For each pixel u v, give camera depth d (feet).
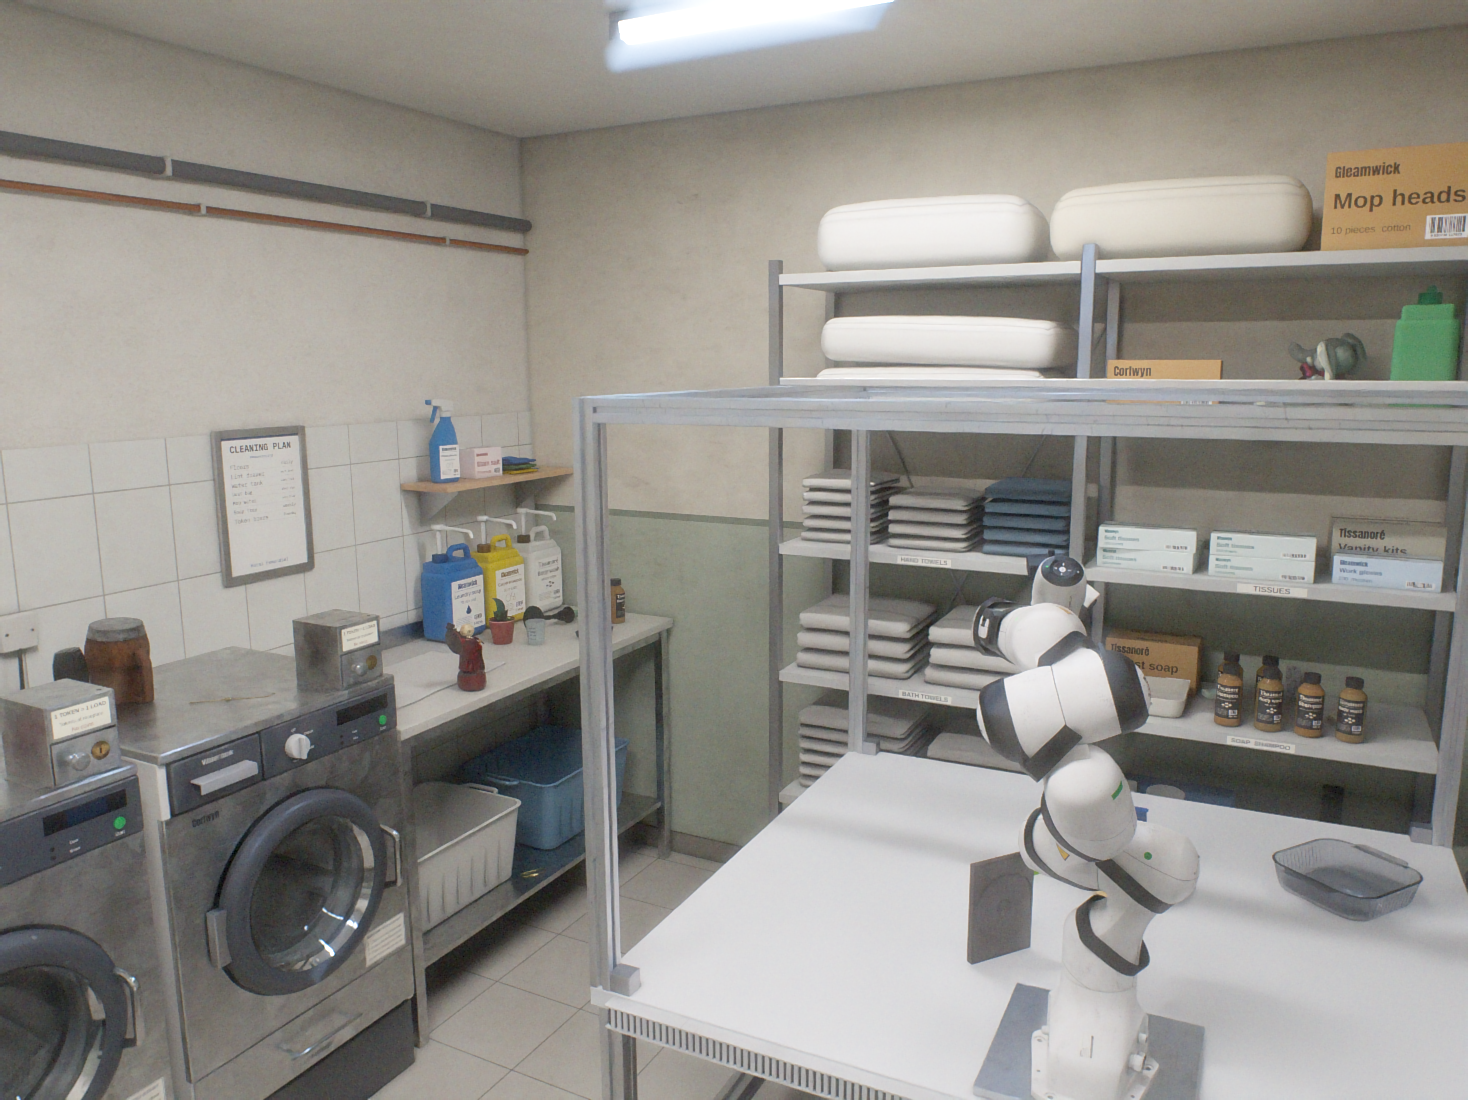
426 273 11.445
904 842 7.887
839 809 8.478
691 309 11.896
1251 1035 5.576
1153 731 8.813
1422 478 8.913
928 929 6.672
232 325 9.411
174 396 8.971
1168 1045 5.424
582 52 9.111
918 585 11.141
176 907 6.925
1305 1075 5.252
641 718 13.051
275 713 7.548
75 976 6.241
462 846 10.130
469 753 12.573
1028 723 4.471
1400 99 8.587
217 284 9.250
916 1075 5.297
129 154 8.292
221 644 9.515
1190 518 9.814
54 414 8.100
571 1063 9.116
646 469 12.483
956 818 8.294
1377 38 8.596
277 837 7.417
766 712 12.219
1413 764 7.958
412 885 9.089
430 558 11.775
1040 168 9.965
